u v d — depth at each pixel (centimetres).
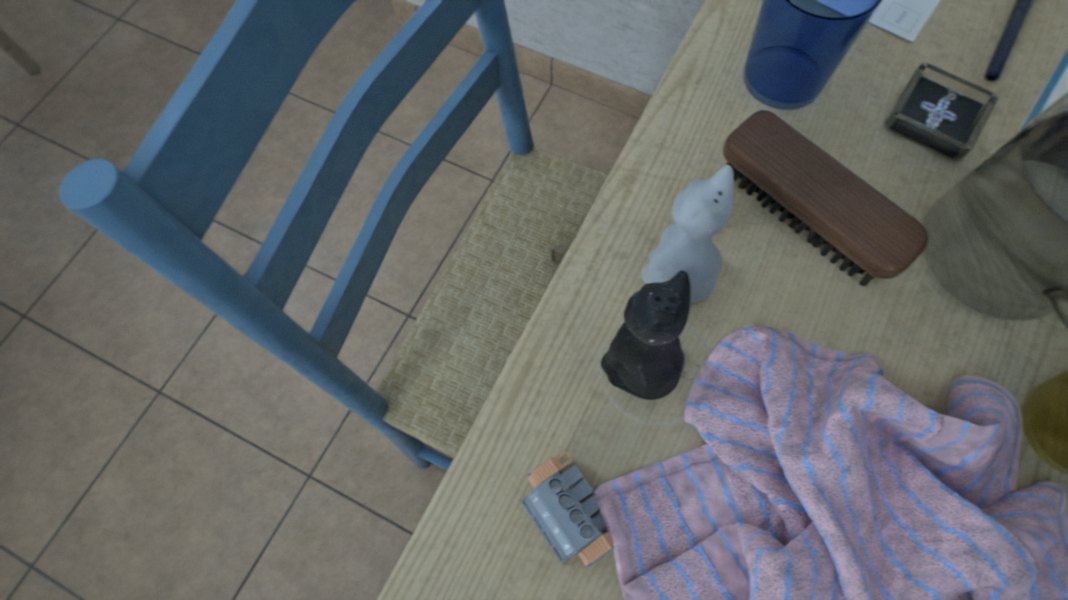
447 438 72.3
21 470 116.8
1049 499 37.7
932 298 45.2
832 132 50.4
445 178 137.4
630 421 42.5
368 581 108.7
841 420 36.5
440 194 136.0
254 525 112.4
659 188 48.9
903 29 53.8
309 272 130.0
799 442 37.9
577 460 41.6
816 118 50.9
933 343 44.0
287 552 110.7
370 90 55.3
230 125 42.4
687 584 37.1
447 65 148.5
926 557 35.0
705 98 51.8
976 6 54.7
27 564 110.9
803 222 45.8
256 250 132.1
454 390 74.3
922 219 47.5
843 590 35.2
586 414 42.7
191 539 111.8
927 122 49.5
